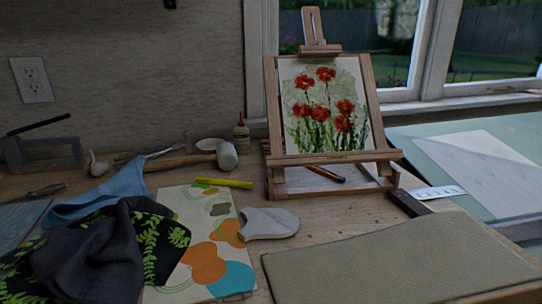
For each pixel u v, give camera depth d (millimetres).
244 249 511
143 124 889
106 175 765
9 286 413
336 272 456
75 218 576
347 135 689
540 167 839
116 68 817
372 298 418
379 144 693
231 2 826
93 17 762
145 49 817
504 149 898
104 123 861
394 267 465
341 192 664
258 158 848
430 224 535
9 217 604
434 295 423
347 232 552
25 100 788
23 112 802
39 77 777
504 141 933
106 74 816
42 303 398
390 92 1095
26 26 736
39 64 766
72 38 767
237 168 793
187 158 783
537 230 652
